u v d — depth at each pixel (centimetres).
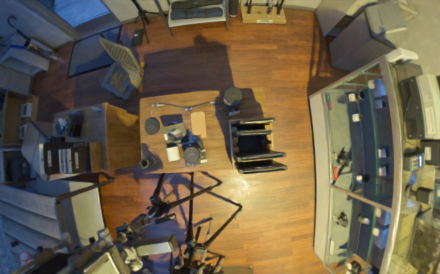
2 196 69.0
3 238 63.7
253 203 141.4
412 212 50.7
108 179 142.2
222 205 141.3
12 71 111.6
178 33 150.4
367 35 91.7
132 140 89.2
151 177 142.6
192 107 65.2
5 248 61.9
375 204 66.7
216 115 65.0
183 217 140.6
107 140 65.4
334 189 112.6
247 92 65.5
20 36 96.1
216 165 64.0
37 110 146.1
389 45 86.7
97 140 64.5
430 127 39.8
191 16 129.2
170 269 111.9
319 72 148.2
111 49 119.2
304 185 142.2
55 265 19.4
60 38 135.1
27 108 130.2
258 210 141.0
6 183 80.9
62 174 92.7
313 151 143.9
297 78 147.7
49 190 118.4
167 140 61.0
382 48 94.1
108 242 28.1
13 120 119.8
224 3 134.9
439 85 36.6
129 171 142.8
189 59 148.6
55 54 144.2
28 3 71.6
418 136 45.9
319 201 129.5
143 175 142.6
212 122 64.9
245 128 64.1
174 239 37.5
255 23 151.1
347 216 111.2
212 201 141.5
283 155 41.2
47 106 146.6
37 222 68.6
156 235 139.3
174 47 149.4
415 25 84.9
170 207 76.7
